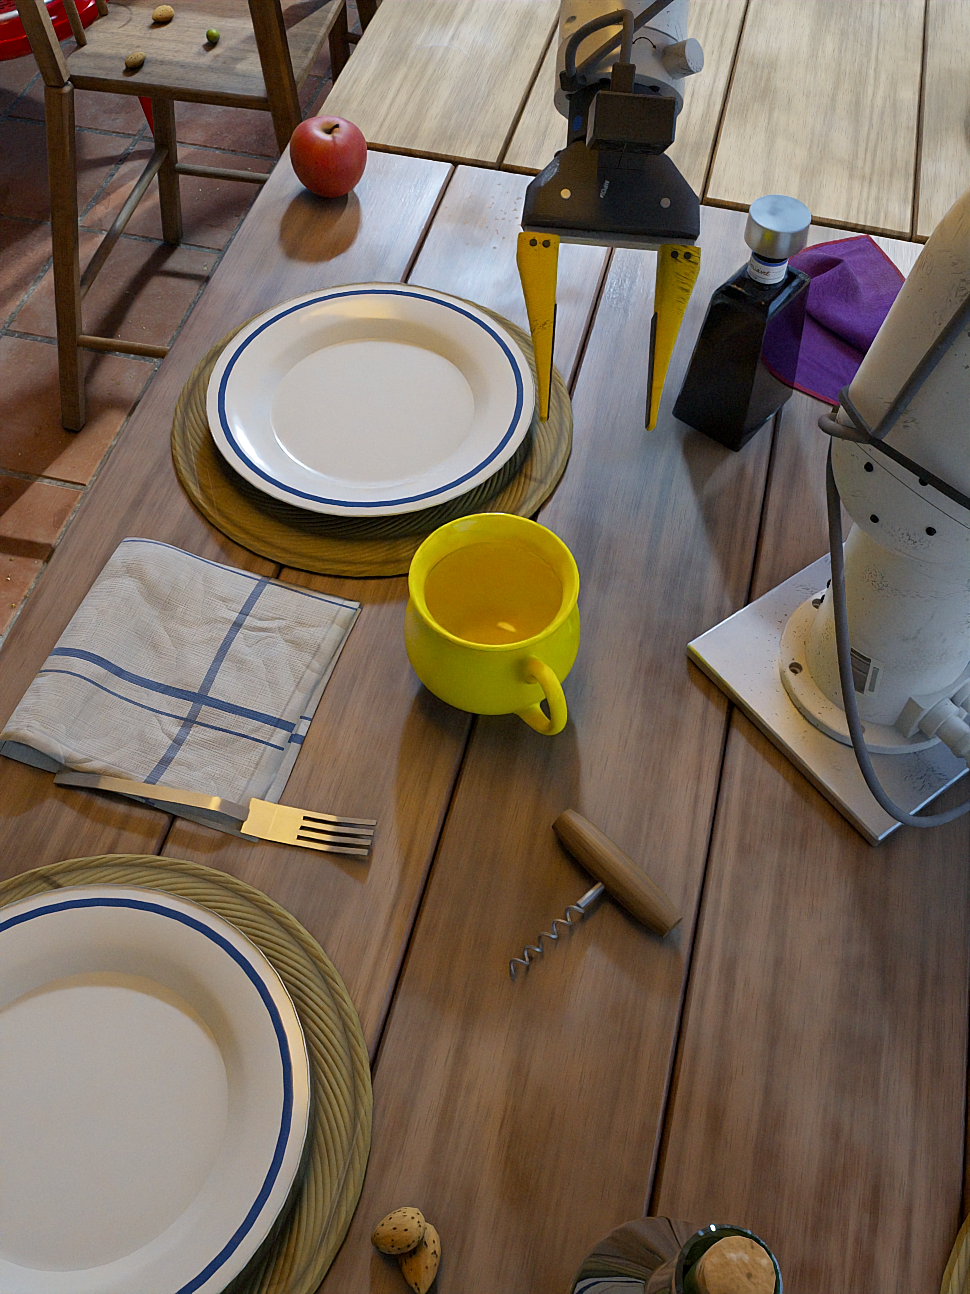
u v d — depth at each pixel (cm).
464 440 89.4
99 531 85.6
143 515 86.5
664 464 90.1
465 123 113.6
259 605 82.0
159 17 156.0
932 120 115.8
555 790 75.0
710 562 85.1
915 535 52.5
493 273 101.7
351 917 70.2
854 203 108.1
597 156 68.7
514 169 110.2
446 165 109.9
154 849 72.4
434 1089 64.9
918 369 45.9
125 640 79.2
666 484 89.1
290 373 92.9
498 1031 66.7
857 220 106.8
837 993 68.2
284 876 71.5
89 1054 64.4
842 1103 64.9
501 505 86.8
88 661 77.6
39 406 195.2
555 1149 63.3
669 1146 63.5
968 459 47.9
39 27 142.0
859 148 112.8
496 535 75.2
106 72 150.6
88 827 73.0
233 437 86.8
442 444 89.2
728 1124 64.2
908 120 115.6
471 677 71.7
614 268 102.4
